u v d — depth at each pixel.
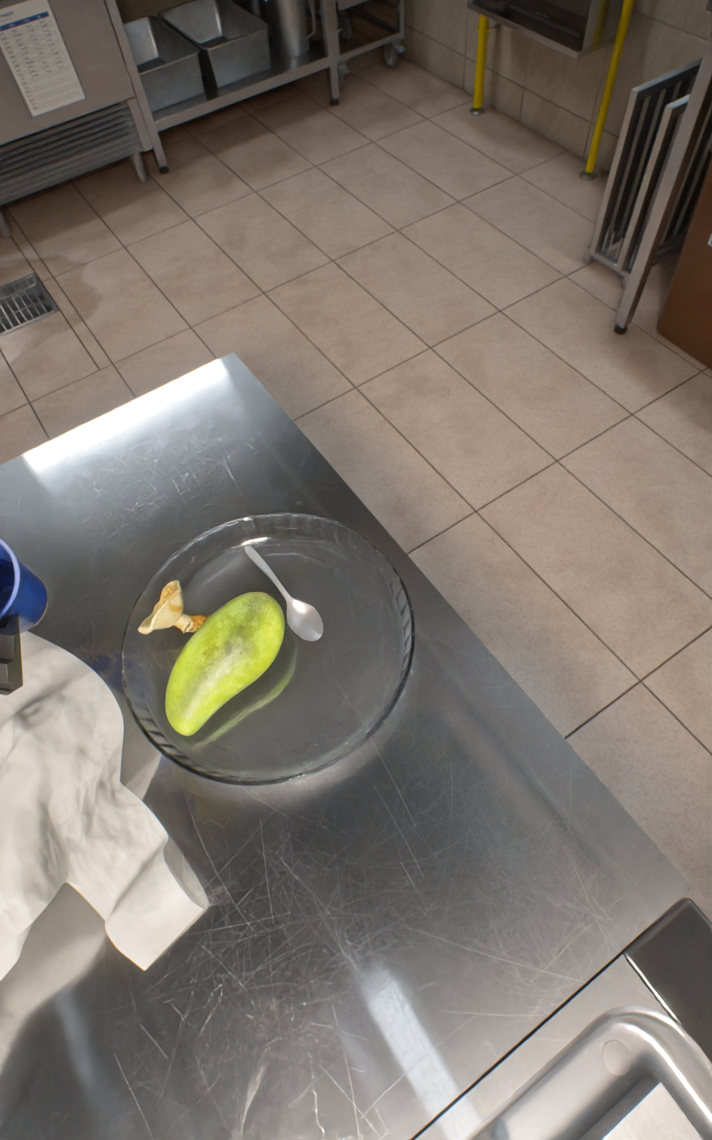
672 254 2.207
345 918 0.491
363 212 2.541
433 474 1.845
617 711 1.461
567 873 0.497
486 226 2.440
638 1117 0.437
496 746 0.550
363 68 3.178
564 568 1.659
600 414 1.920
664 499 1.749
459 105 2.930
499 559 1.686
